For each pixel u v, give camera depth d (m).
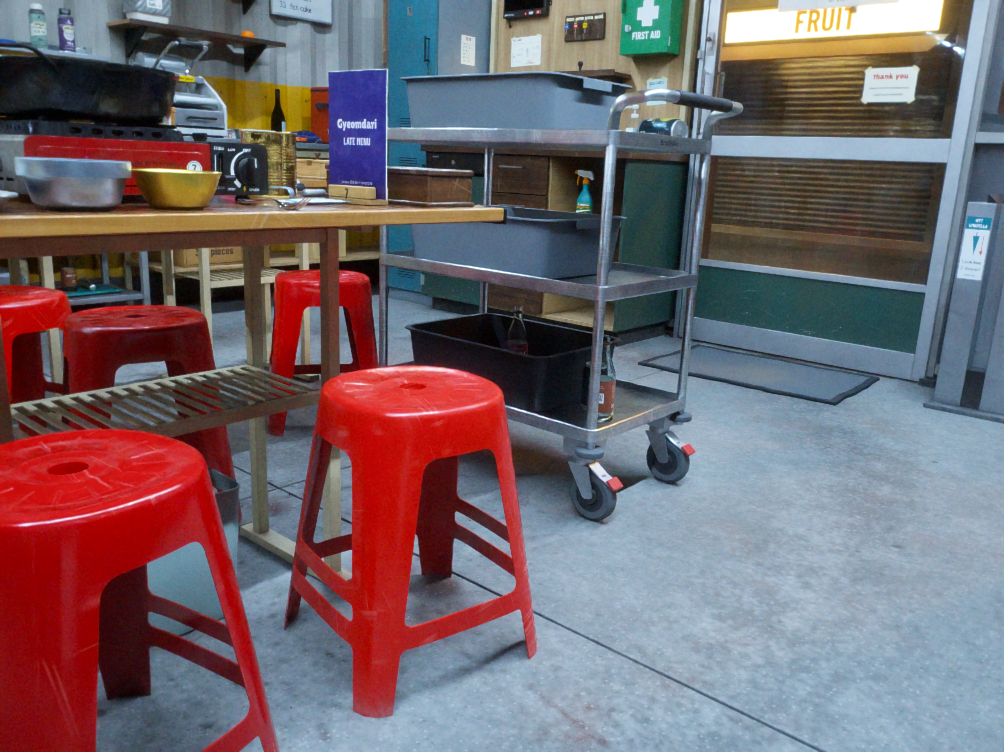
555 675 1.359
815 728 1.256
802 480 2.282
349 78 1.389
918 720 1.285
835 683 1.370
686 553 1.814
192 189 1.074
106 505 0.844
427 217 1.356
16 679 0.810
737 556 1.811
